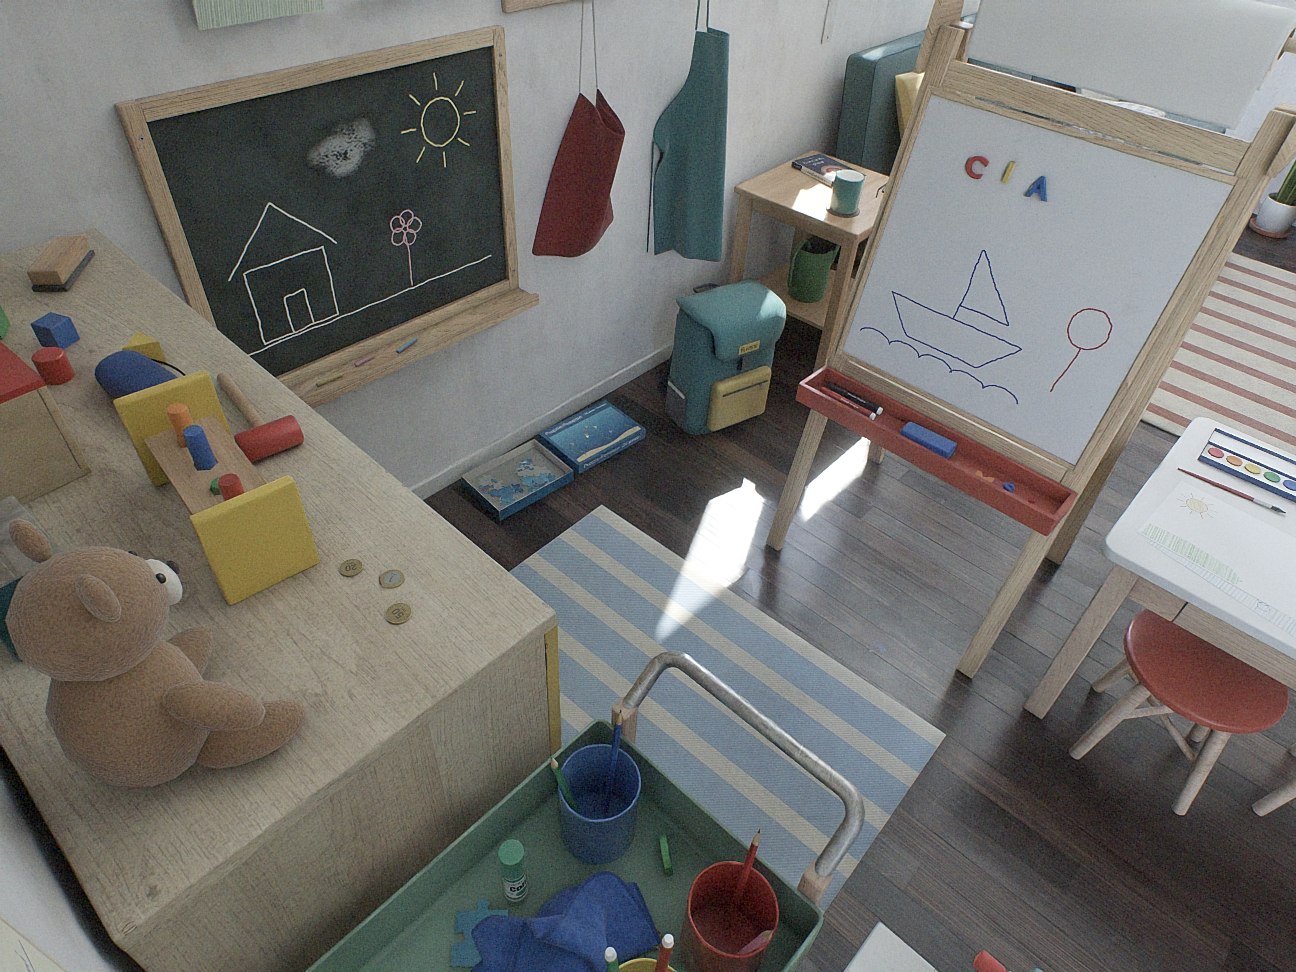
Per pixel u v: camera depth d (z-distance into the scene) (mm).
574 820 815
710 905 840
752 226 2742
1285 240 3674
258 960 729
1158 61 1281
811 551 2144
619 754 859
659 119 2150
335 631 769
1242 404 2717
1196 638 1614
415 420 2055
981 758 1736
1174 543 1486
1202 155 1300
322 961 723
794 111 2592
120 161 1308
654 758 1694
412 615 787
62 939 510
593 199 1990
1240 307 3192
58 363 999
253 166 1450
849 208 2322
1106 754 1758
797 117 2621
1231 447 1689
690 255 2392
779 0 2278
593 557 2086
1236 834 1643
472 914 823
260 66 1390
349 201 1618
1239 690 1530
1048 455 1594
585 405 2533
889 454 2447
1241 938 1499
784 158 2681
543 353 2285
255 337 1614
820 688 1837
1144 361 1443
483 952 787
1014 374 1590
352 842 747
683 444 2431
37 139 1216
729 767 1688
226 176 1425
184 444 848
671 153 2253
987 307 1583
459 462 2241
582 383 2483
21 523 534
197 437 802
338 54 1474
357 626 775
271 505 751
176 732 599
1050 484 1606
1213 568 1445
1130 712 1631
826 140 2815
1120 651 1960
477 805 896
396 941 804
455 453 2223
